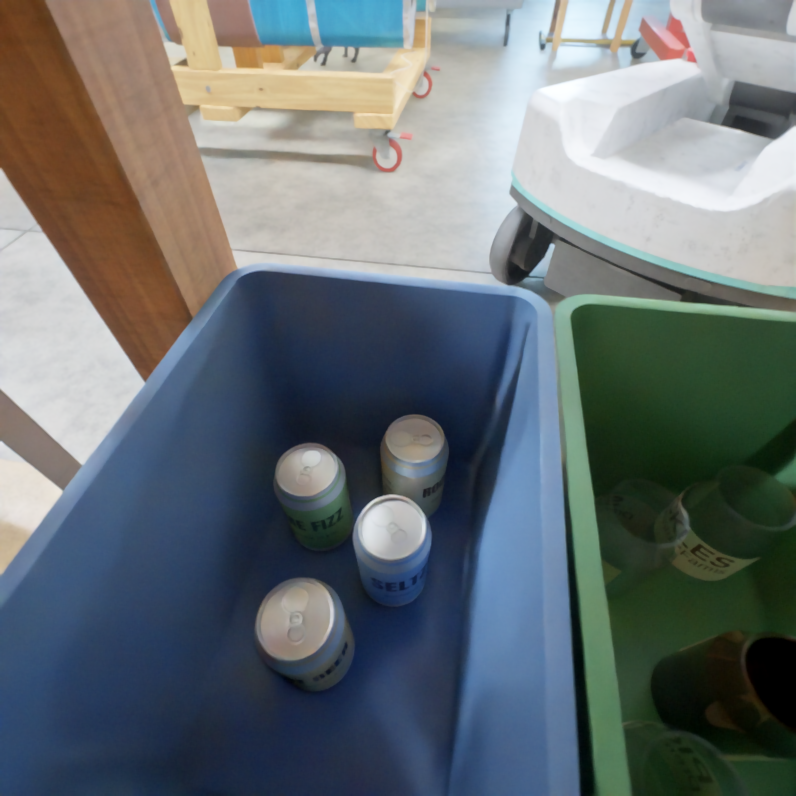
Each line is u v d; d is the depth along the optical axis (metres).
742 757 0.308
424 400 0.465
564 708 0.179
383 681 0.387
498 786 0.221
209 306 0.352
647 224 0.661
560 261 0.873
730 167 0.731
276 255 1.132
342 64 2.288
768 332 0.339
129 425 0.276
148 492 0.297
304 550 0.464
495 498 0.371
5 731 0.216
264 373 0.442
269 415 0.463
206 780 0.346
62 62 0.218
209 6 1.244
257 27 1.273
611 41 2.439
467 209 1.273
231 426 0.391
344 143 1.604
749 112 0.838
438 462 0.399
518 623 0.238
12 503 0.532
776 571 0.410
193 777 0.347
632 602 0.426
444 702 0.376
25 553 0.224
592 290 0.854
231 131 1.699
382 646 0.405
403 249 1.141
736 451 0.437
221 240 0.370
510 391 0.392
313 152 1.556
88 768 0.267
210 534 0.376
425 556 0.351
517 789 0.194
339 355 0.441
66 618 0.243
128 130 0.259
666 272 0.687
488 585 0.334
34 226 1.254
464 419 0.474
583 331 0.367
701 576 0.410
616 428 0.443
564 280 0.890
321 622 0.308
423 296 0.372
